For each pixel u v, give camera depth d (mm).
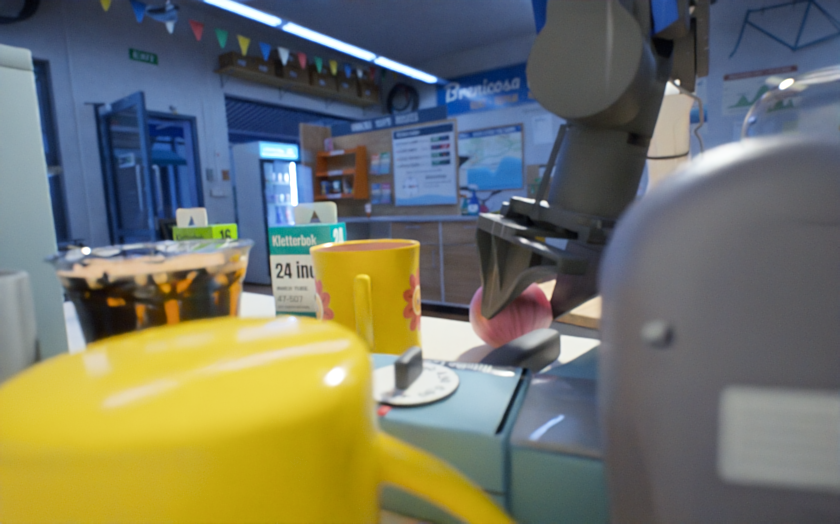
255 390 84
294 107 6808
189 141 5626
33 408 80
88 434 71
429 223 3954
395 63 6411
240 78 5946
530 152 6933
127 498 66
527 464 168
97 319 207
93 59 4568
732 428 84
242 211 5897
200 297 220
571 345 396
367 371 103
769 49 5198
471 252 3750
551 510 167
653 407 89
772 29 5163
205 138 5562
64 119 4380
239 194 5892
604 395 106
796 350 80
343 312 324
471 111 7399
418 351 222
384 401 198
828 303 78
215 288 224
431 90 7798
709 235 82
